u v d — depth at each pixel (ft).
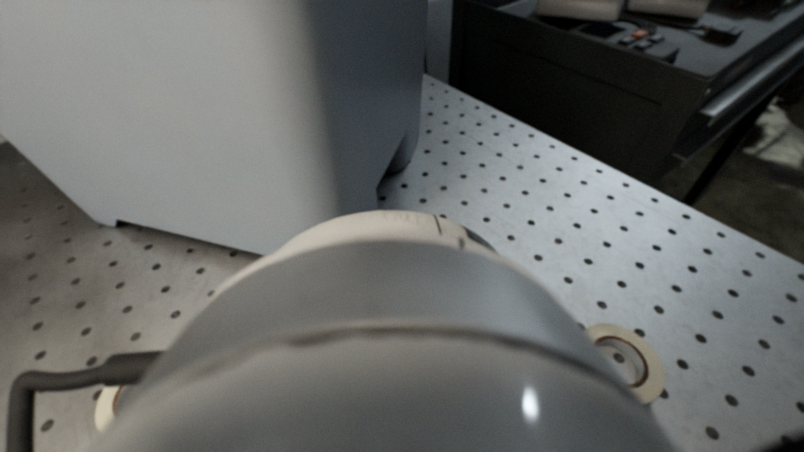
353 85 0.607
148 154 0.683
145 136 0.644
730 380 0.683
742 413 0.644
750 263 0.863
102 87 0.581
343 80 0.566
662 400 0.662
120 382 0.263
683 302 0.797
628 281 0.838
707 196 5.166
